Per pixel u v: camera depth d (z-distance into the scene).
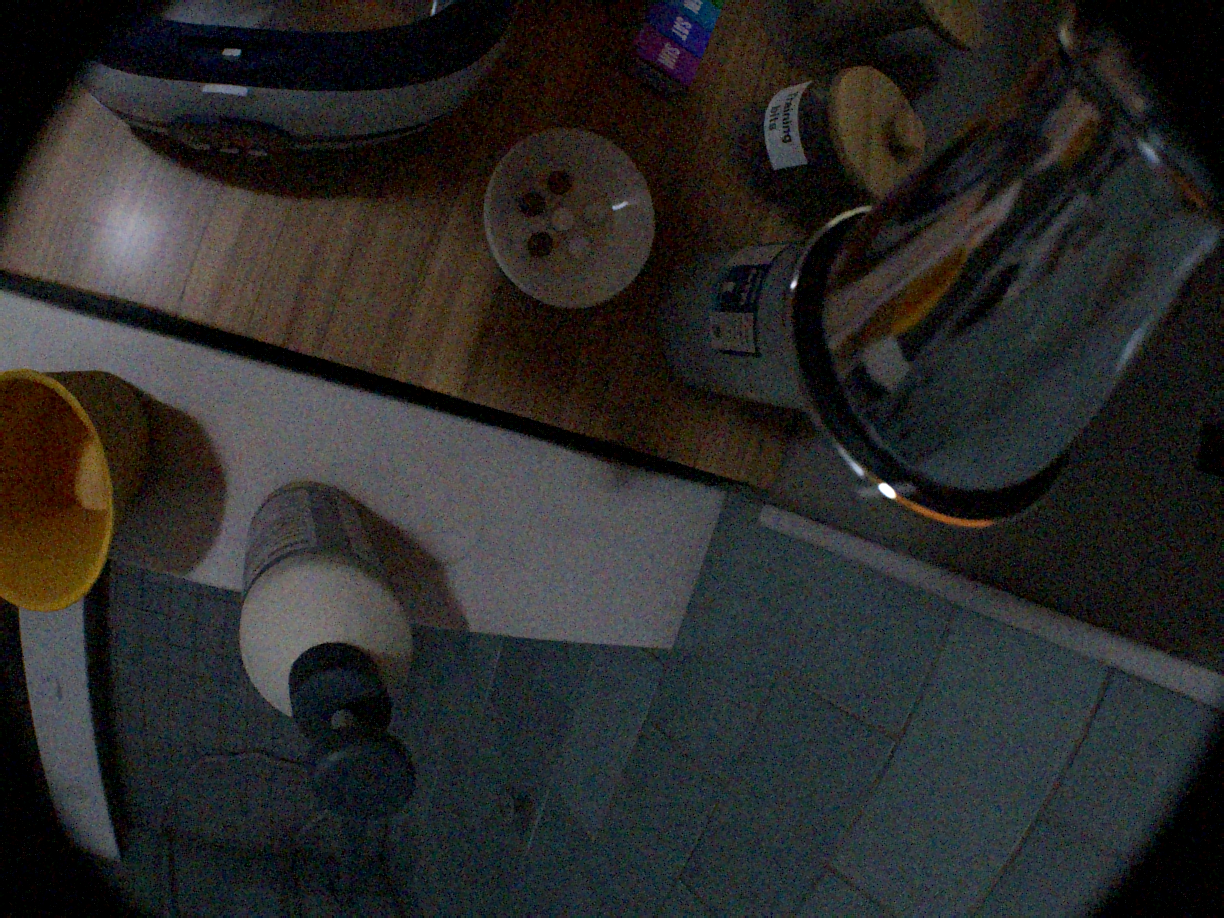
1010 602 0.261
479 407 0.643
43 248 0.172
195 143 0.173
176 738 0.743
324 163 0.246
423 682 0.921
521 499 0.385
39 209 0.164
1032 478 0.057
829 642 0.359
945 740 0.273
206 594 0.756
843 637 0.351
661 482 0.439
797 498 0.423
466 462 0.362
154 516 0.266
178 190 0.209
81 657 0.558
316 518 0.248
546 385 0.335
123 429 0.200
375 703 0.174
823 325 0.063
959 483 0.058
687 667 0.458
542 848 0.551
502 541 0.384
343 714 0.163
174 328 0.336
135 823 0.693
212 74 0.129
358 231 0.265
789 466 0.436
